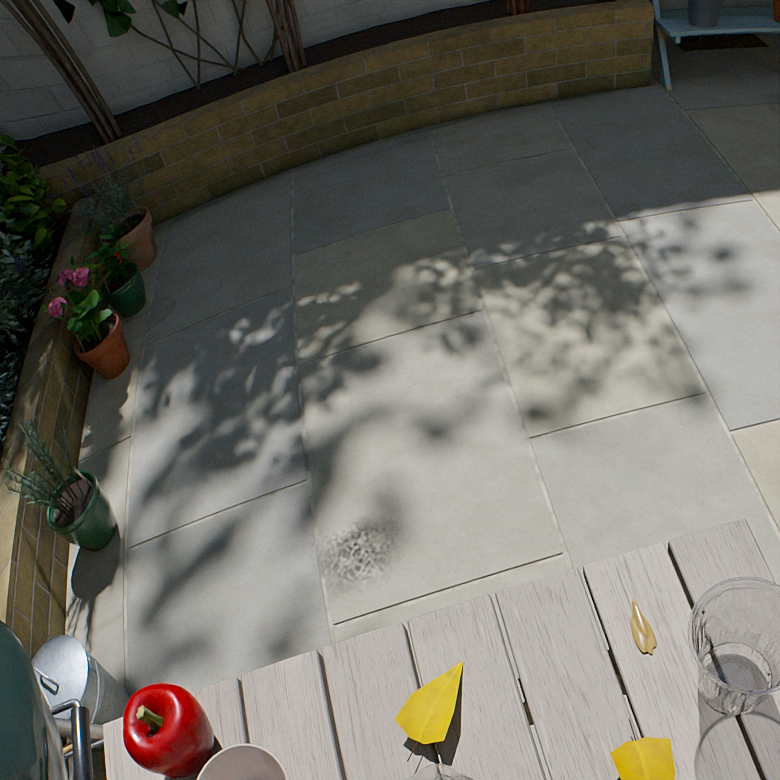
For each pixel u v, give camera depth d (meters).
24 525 1.307
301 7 1.901
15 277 1.402
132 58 1.796
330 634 1.472
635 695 0.666
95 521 1.435
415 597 1.509
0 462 1.376
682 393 1.752
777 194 2.111
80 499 1.418
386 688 0.658
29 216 1.515
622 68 2.291
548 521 1.593
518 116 2.276
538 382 1.749
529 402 1.723
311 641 1.460
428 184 2.088
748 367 1.796
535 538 1.575
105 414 1.696
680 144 2.212
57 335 1.527
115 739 0.620
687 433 1.704
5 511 1.278
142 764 0.540
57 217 1.800
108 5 1.627
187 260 1.958
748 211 2.063
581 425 1.704
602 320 1.842
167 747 0.540
